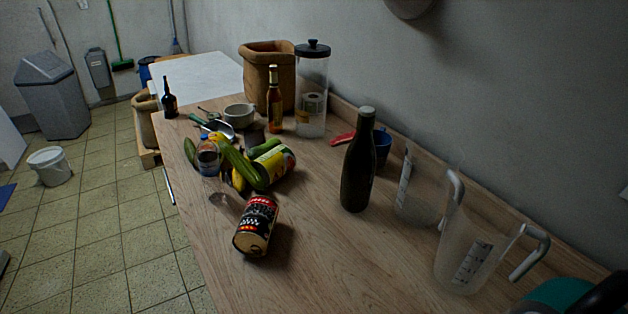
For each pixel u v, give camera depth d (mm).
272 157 751
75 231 1626
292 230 647
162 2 3046
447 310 486
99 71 2834
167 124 1031
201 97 1311
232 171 767
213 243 604
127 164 2254
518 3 493
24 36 2274
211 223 651
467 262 457
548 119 512
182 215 665
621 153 422
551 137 515
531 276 536
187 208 685
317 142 956
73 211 1767
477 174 699
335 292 522
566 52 450
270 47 1169
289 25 1278
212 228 638
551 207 547
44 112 2343
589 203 480
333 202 726
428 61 732
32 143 2472
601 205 464
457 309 486
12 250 1473
